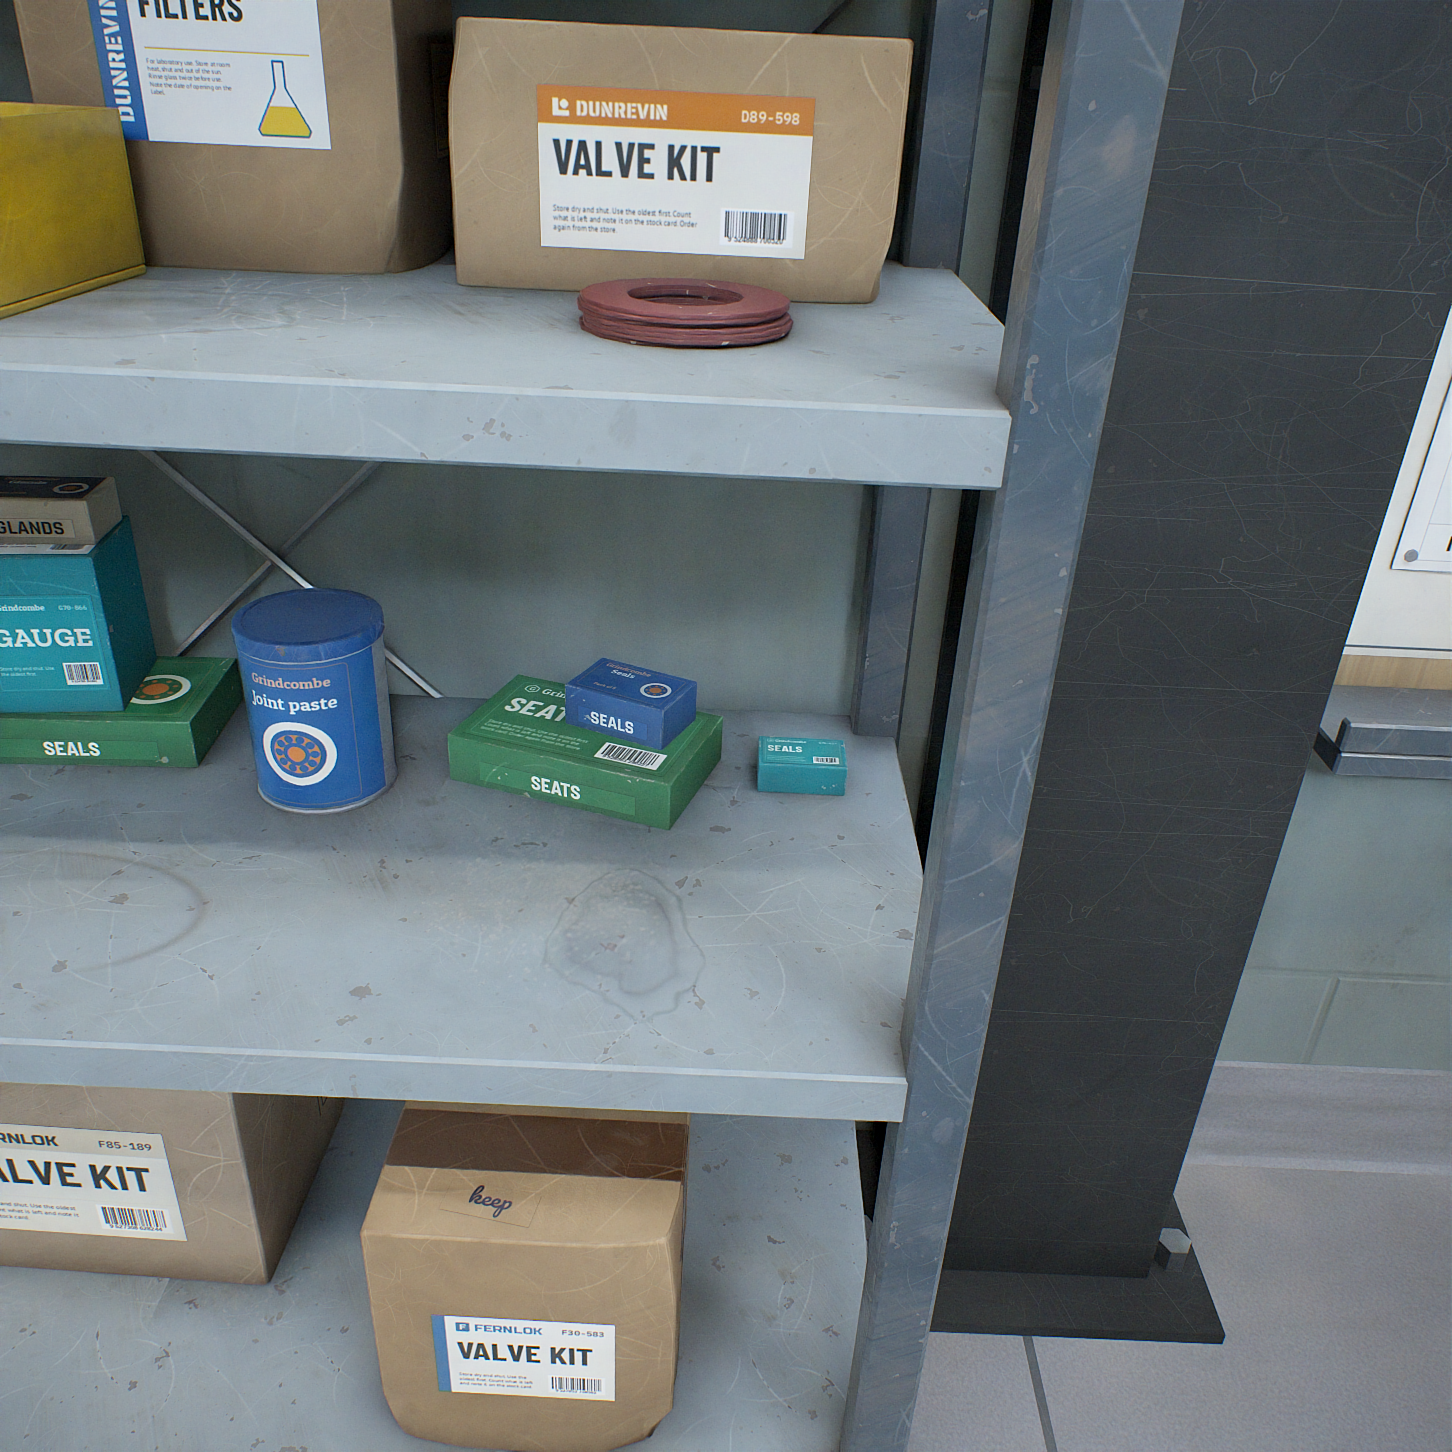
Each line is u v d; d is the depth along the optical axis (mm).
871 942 696
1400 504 847
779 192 600
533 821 790
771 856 767
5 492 778
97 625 790
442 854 753
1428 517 849
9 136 504
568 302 599
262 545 877
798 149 591
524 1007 637
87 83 595
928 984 571
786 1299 887
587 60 575
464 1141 747
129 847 745
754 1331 863
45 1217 852
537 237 613
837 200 602
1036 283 424
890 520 830
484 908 708
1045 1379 969
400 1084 610
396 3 586
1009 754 512
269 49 588
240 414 451
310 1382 816
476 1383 749
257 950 667
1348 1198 1140
